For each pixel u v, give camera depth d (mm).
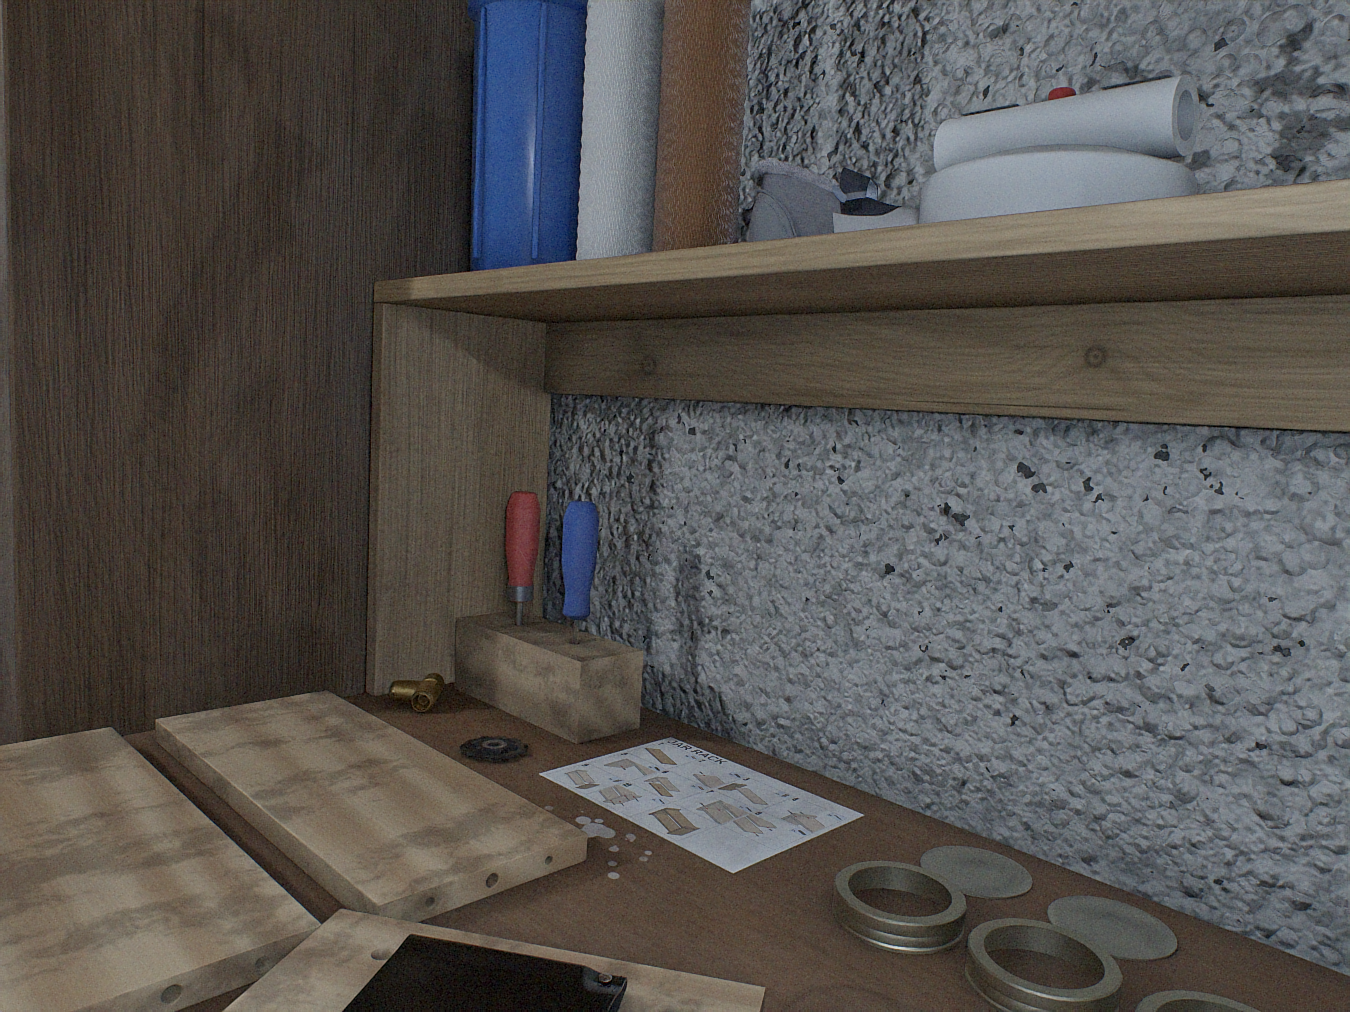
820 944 525
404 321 880
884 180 738
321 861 554
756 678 839
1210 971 520
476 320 932
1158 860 609
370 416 963
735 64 692
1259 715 564
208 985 448
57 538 787
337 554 956
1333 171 525
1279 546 553
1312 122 538
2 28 739
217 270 847
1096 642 629
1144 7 599
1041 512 652
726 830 659
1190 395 559
